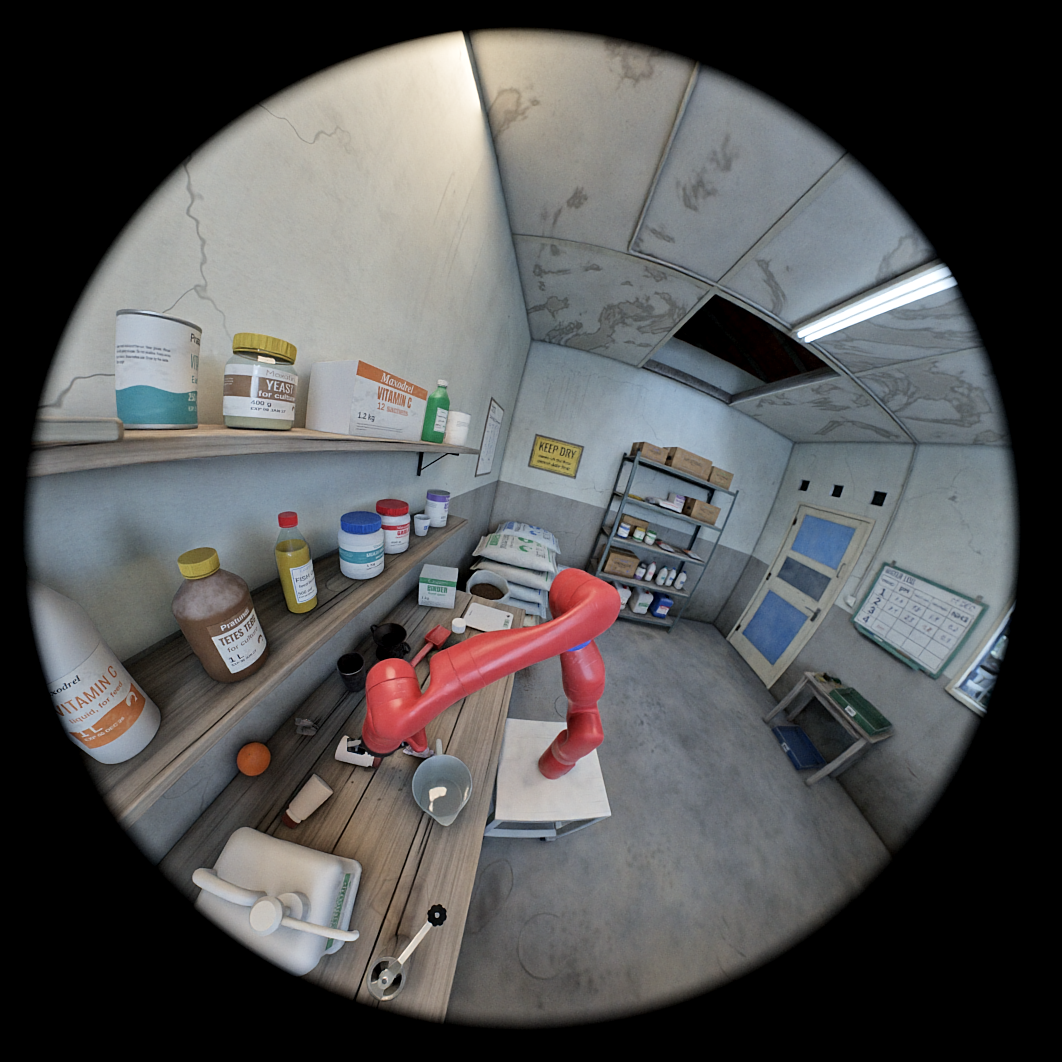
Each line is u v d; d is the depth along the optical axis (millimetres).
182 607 131
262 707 325
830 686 941
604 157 350
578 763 587
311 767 324
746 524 2342
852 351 568
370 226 267
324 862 128
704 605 2734
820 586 1432
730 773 904
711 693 1595
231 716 146
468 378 1066
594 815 432
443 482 1179
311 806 239
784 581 1864
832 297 425
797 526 1822
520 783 506
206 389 170
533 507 2642
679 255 677
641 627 2479
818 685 963
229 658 171
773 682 1590
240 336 141
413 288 478
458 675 251
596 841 633
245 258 132
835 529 1374
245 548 294
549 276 1117
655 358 1985
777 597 1908
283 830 189
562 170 433
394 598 942
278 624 292
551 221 697
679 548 2515
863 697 735
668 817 716
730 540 2432
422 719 220
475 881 447
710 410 2050
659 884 430
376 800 320
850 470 1242
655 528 2529
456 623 548
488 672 262
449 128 217
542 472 2514
